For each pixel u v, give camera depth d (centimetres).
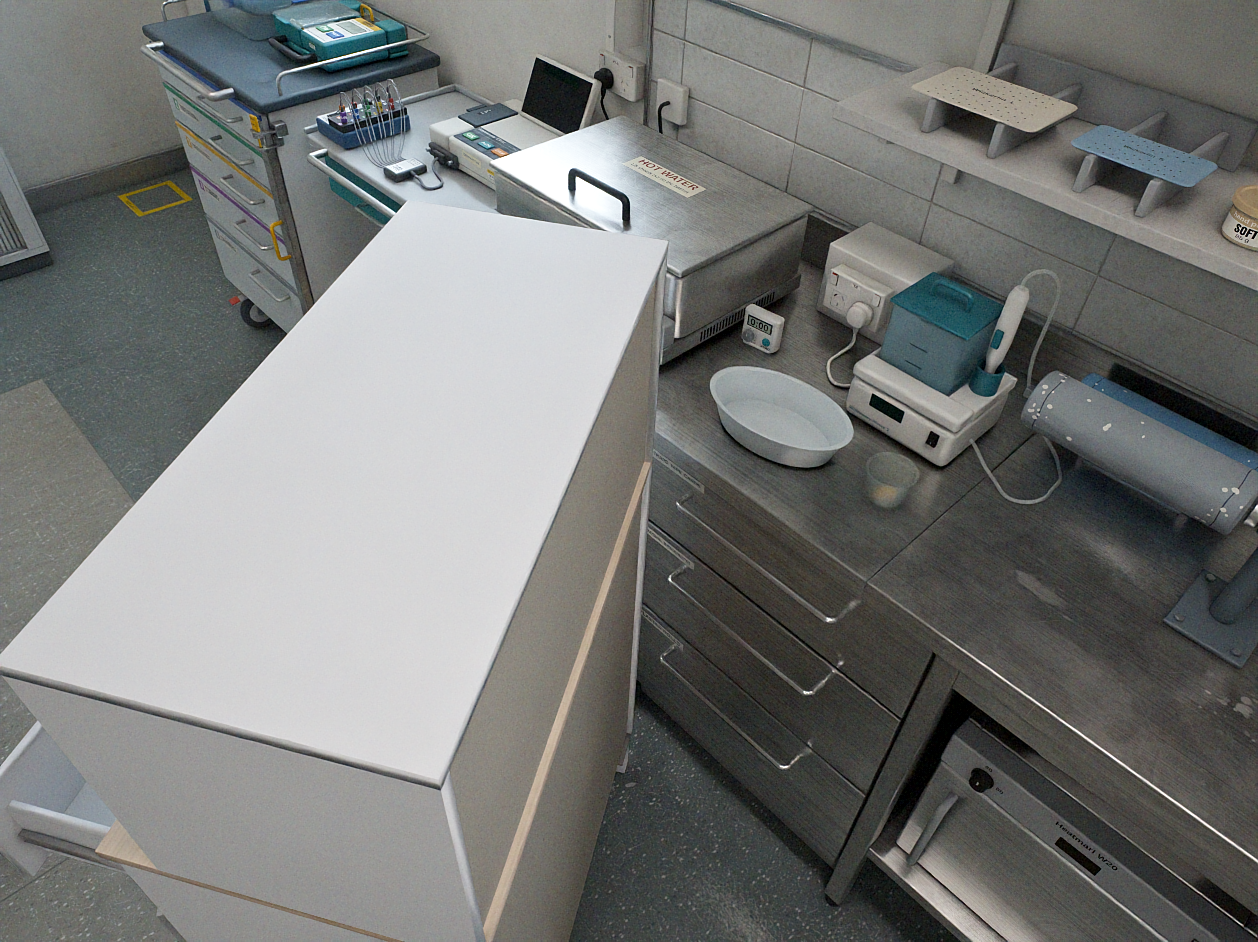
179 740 65.4
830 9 152.5
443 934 81.0
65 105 346.1
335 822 68.8
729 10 167.8
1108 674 111.9
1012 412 147.9
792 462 135.4
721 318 156.9
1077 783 127.1
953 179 148.4
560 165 166.4
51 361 291.4
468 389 88.0
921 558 124.5
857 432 143.0
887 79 150.9
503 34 219.5
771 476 135.2
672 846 185.2
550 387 88.7
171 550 72.3
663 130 194.8
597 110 207.3
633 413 115.2
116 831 92.0
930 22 141.0
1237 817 99.0
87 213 359.2
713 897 178.2
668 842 185.7
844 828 158.9
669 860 183.1
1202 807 99.7
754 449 137.5
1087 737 105.5
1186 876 118.2
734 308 158.1
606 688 142.2
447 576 71.3
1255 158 117.8
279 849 76.2
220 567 71.2
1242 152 114.9
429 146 203.4
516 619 75.6
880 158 158.9
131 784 74.3
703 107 183.5
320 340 92.9
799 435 141.4
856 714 140.0
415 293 99.7
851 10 149.8
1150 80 122.5
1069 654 113.8
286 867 79.0
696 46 177.6
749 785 193.0
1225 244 103.3
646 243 109.0
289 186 227.3
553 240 108.8
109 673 64.0
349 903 81.6
